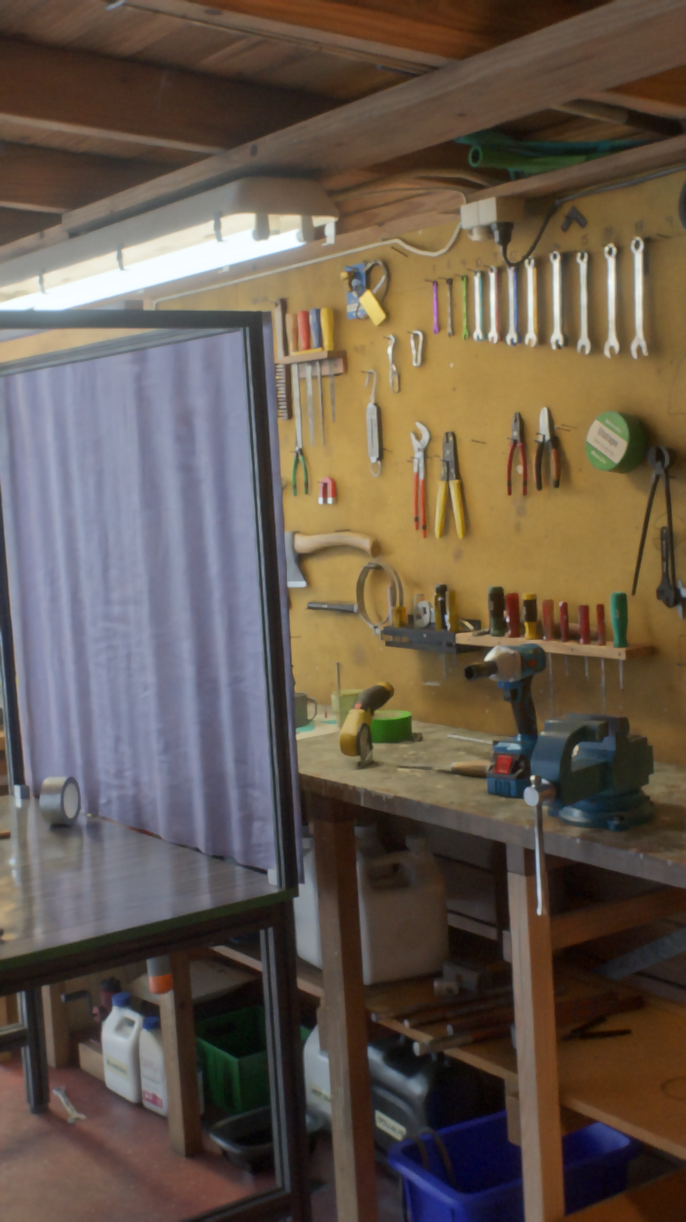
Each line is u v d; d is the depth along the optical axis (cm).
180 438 309.3
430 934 314.6
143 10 209.1
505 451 317.1
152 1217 332.5
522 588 317.1
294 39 220.4
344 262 356.2
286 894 286.7
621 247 285.0
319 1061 367.0
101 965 267.0
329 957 299.9
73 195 336.9
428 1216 293.9
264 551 280.9
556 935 259.7
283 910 288.3
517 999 254.1
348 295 354.0
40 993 388.8
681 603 281.0
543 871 236.1
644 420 284.7
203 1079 392.7
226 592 301.6
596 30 204.7
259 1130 365.1
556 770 235.7
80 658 357.1
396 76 279.6
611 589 296.1
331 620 375.6
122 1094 395.6
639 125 261.1
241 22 211.3
